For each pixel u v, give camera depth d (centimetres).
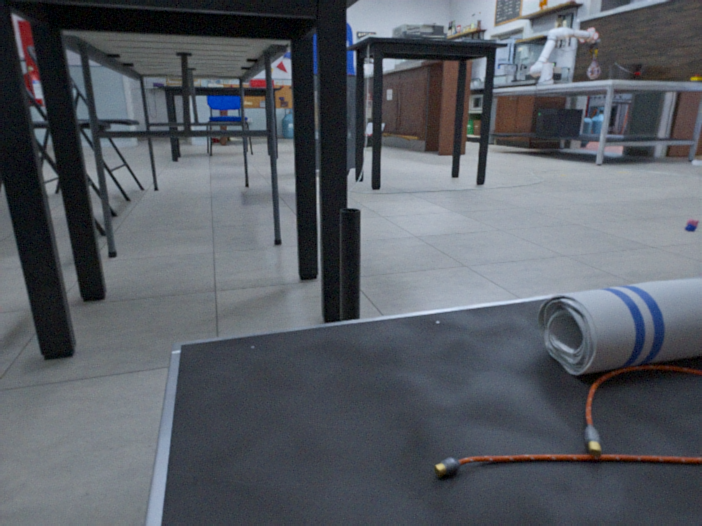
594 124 828.9
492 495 36.0
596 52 537.3
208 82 853.7
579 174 385.2
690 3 476.2
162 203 259.0
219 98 572.2
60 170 113.3
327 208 102.2
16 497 61.0
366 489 36.6
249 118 888.4
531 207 249.6
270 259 160.2
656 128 530.0
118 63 216.9
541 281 139.6
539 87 509.8
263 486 36.9
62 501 60.4
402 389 49.8
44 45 105.4
